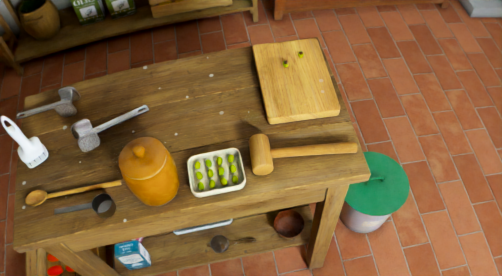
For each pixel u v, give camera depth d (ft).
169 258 5.100
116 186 3.115
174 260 5.093
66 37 6.731
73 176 3.146
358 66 6.967
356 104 6.661
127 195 3.089
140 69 3.542
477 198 6.101
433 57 7.122
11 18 6.825
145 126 3.313
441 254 5.773
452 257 5.760
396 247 5.799
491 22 7.618
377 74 6.914
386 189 5.128
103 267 4.231
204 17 7.392
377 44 7.191
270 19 7.377
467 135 6.509
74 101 3.418
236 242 5.185
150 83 3.480
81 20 6.717
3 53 6.638
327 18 7.415
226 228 5.248
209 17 7.391
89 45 7.159
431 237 5.860
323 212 3.932
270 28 7.293
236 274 5.629
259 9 7.480
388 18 7.474
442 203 6.054
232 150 3.175
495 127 6.597
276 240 5.202
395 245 5.809
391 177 5.190
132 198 3.080
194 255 5.119
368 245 5.801
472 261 5.746
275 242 5.193
